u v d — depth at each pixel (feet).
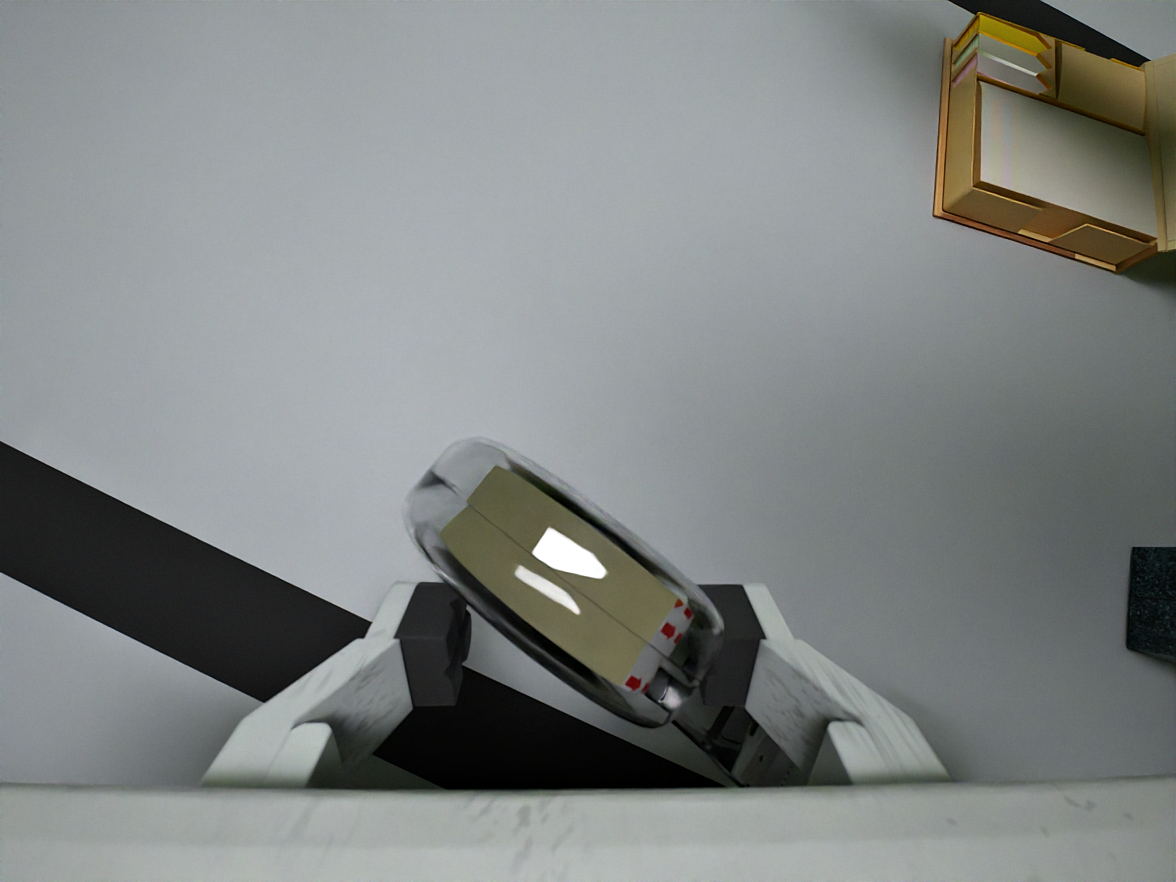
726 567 0.495
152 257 0.500
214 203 0.519
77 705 0.413
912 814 0.174
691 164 0.590
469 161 0.560
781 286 0.568
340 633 0.446
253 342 0.493
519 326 0.525
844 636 0.493
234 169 0.529
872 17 0.673
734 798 0.180
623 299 0.544
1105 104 0.623
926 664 0.496
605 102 0.596
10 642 0.417
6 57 0.529
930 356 0.570
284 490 0.467
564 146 0.577
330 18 0.582
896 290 0.584
